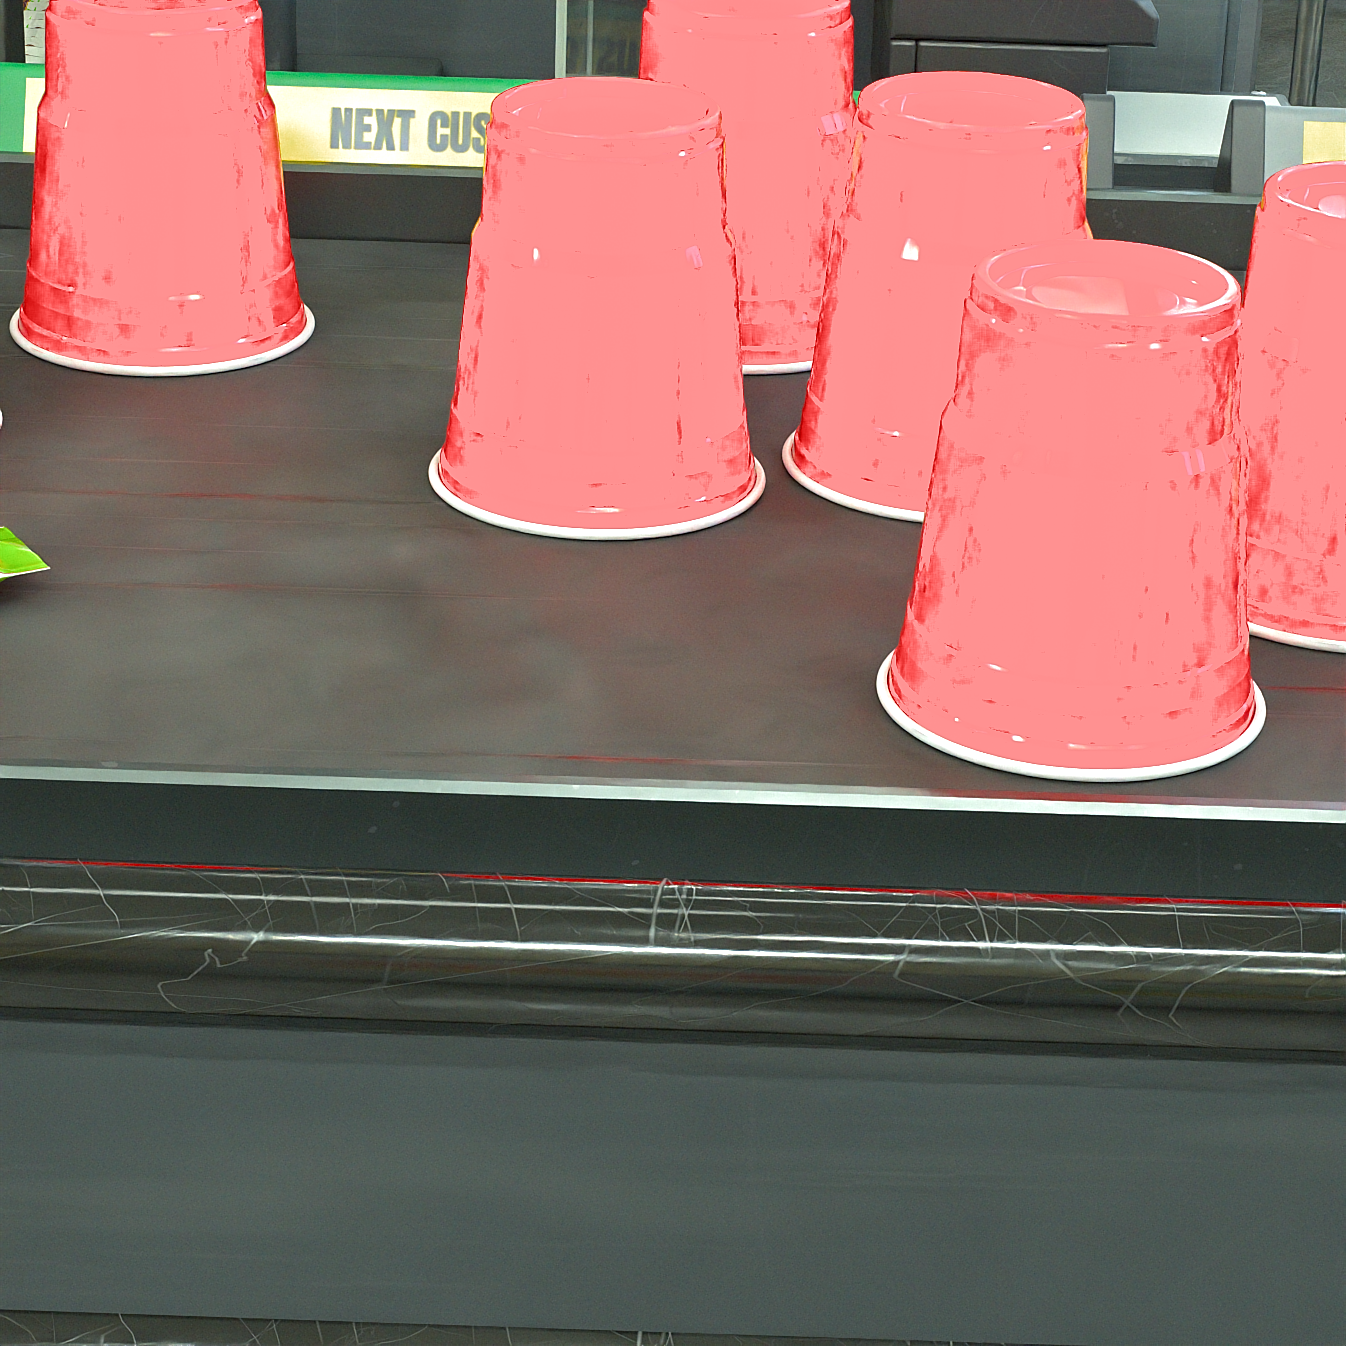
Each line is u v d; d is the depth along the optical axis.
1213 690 0.806
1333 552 0.868
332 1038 0.696
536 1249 0.716
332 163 1.164
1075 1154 0.705
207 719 0.814
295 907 0.683
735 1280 0.719
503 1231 0.715
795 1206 0.711
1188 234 1.166
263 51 1.039
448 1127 0.704
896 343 0.936
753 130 1.034
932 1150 0.705
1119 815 0.730
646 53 1.048
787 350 1.055
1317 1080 0.697
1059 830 0.732
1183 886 0.737
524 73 1.378
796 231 1.046
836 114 1.047
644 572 0.906
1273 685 0.852
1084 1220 0.712
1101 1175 0.707
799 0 1.066
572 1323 0.724
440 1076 0.699
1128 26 1.233
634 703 0.830
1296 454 0.865
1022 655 0.795
